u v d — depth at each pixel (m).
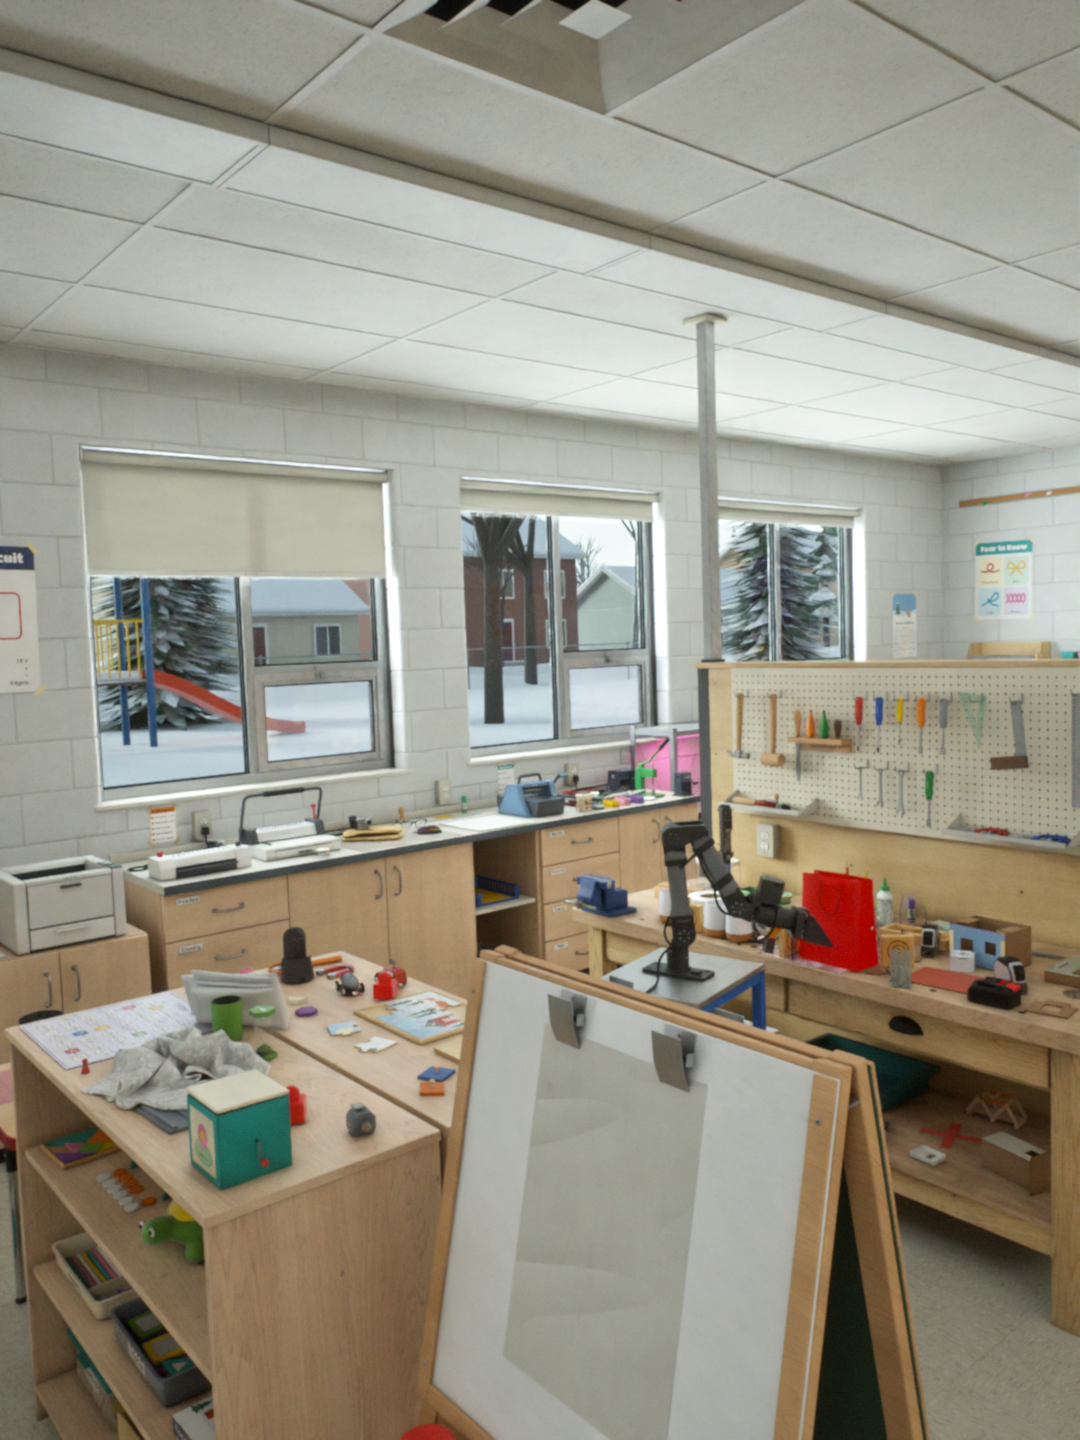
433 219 3.005
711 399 4.213
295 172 2.677
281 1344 1.687
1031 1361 2.578
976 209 3.197
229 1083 1.770
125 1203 2.182
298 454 5.006
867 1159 1.240
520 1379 1.501
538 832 5.223
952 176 2.956
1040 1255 3.008
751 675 4.059
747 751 4.100
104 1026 2.424
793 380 5.304
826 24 2.191
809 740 3.806
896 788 3.626
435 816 5.464
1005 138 2.735
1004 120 2.637
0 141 2.565
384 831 4.852
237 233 3.183
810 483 7.362
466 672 5.636
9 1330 2.834
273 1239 1.673
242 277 3.560
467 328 4.230
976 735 3.397
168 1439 1.913
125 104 2.314
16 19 2.076
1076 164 2.906
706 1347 1.275
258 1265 1.659
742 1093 1.286
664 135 2.653
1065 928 3.258
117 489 4.571
